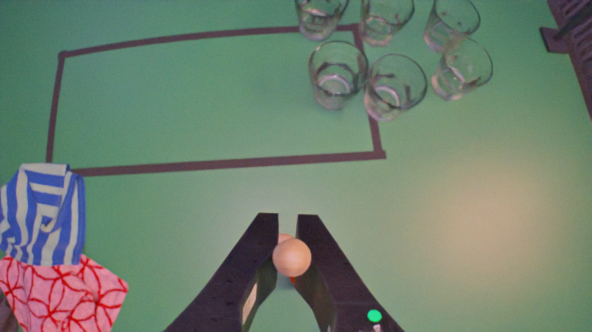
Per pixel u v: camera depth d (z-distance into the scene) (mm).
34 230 475
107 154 530
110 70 568
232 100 560
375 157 544
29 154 525
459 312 487
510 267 506
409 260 506
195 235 505
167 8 604
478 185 539
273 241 141
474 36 614
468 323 482
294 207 521
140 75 567
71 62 571
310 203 523
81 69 568
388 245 511
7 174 514
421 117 565
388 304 489
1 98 550
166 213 511
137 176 524
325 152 544
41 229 470
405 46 599
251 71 574
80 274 475
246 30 594
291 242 113
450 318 484
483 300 492
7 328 439
